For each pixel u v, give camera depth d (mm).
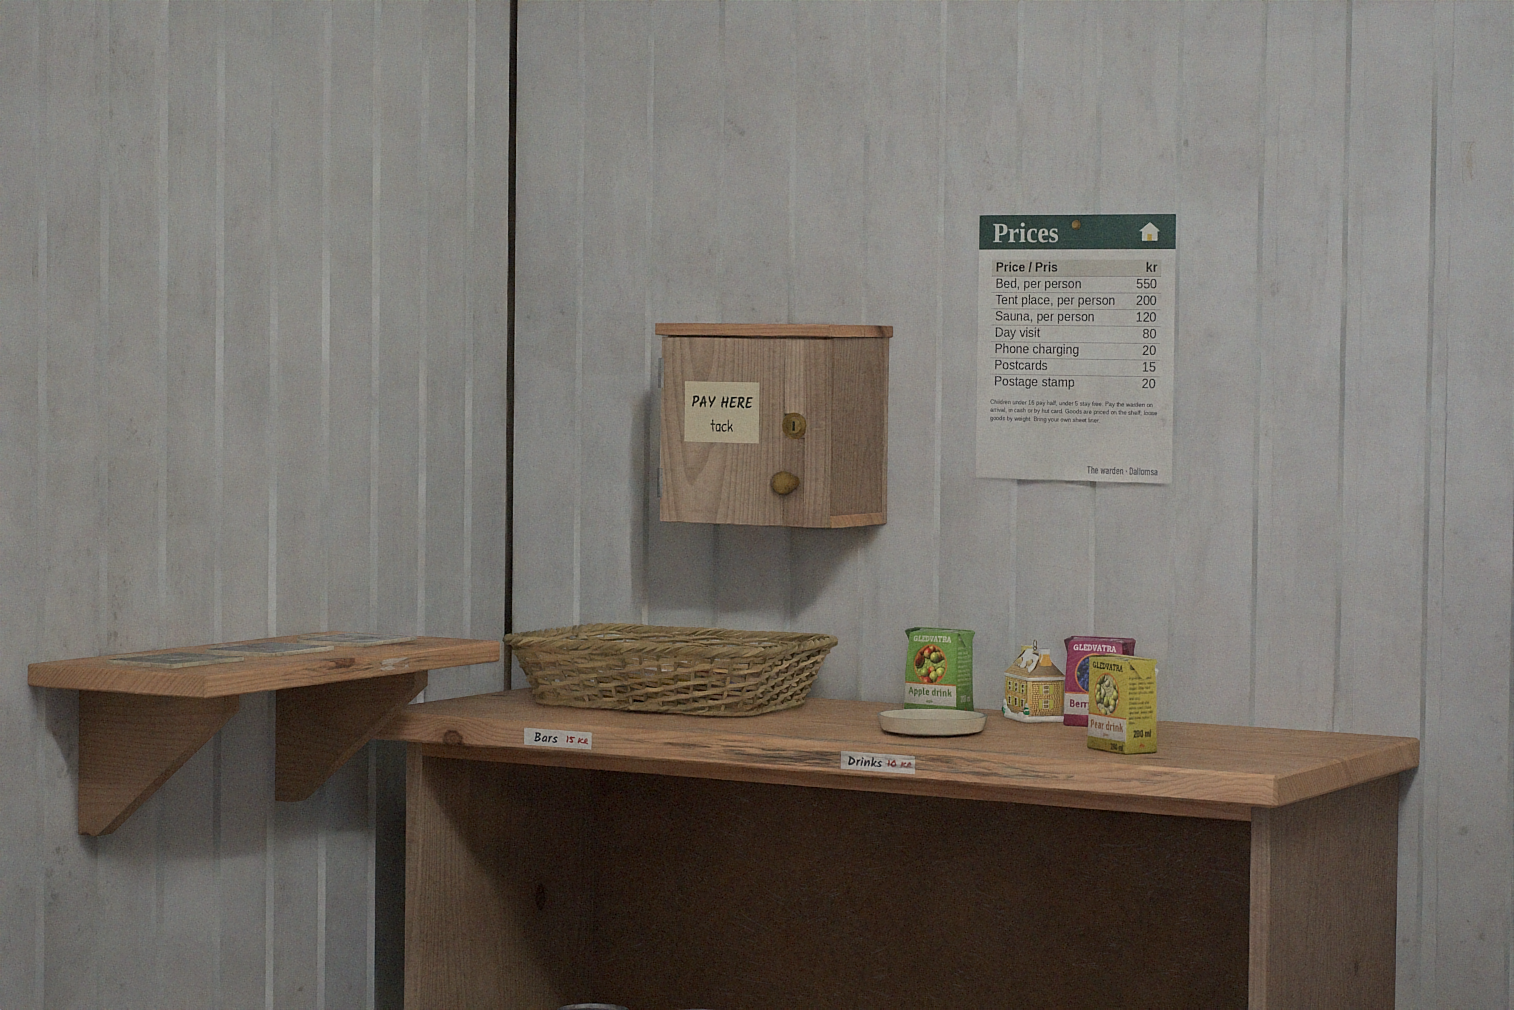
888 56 3696
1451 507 3424
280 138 3561
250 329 3528
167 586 3430
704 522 3663
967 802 3663
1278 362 3503
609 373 3868
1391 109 3441
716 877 3807
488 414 3893
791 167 3756
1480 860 3420
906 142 3689
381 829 3745
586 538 3896
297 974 3627
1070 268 3600
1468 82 3404
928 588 3692
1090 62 3588
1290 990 3218
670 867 3834
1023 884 3636
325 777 3570
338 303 3652
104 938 3367
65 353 3293
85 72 3306
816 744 3336
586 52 3878
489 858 3706
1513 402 3392
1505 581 3401
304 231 3599
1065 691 3501
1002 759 3244
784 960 3771
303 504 3611
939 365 3683
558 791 3816
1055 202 3611
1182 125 3551
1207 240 3534
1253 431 3517
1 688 3232
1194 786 3156
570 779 3836
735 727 3454
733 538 3800
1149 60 3558
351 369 3675
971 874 3664
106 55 3334
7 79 3215
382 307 3718
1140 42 3562
